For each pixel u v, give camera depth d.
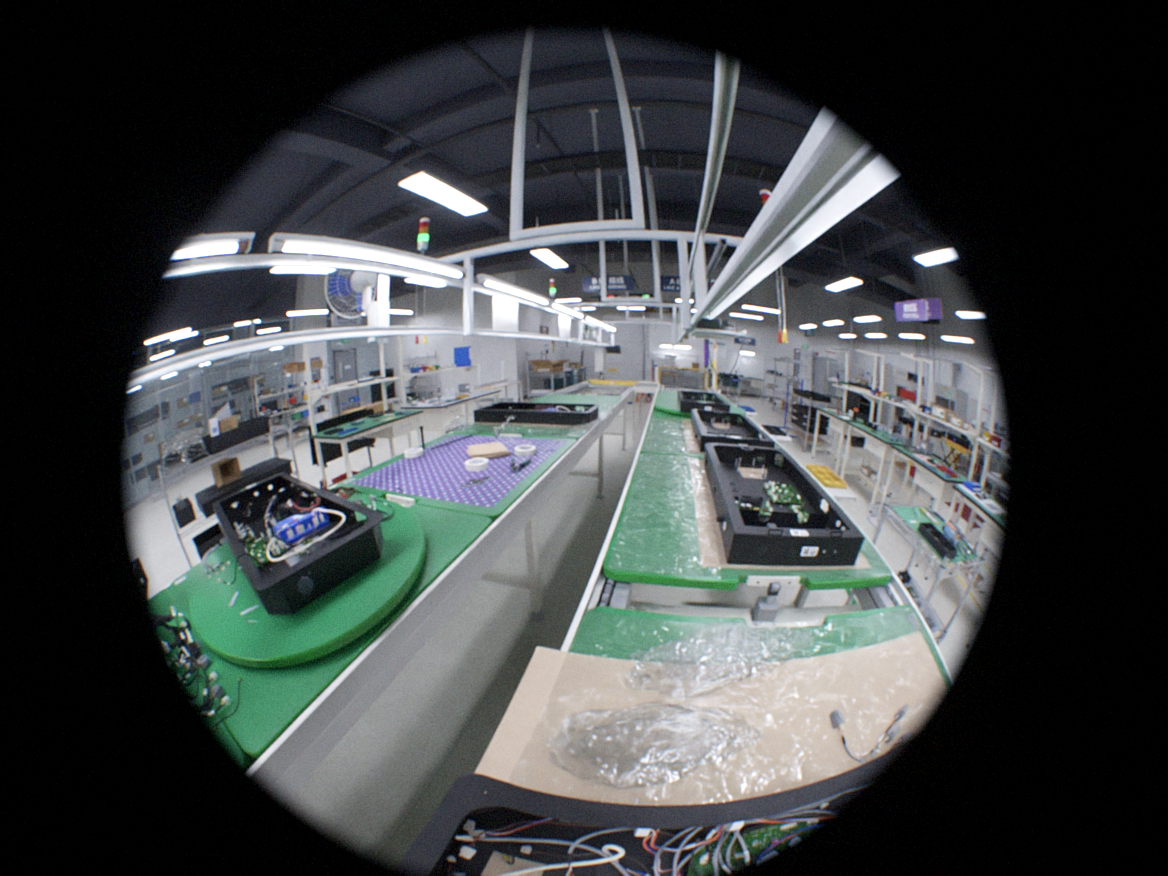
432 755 0.856
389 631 0.616
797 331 10.225
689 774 0.304
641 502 1.247
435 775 0.762
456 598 0.888
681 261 1.308
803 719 0.334
